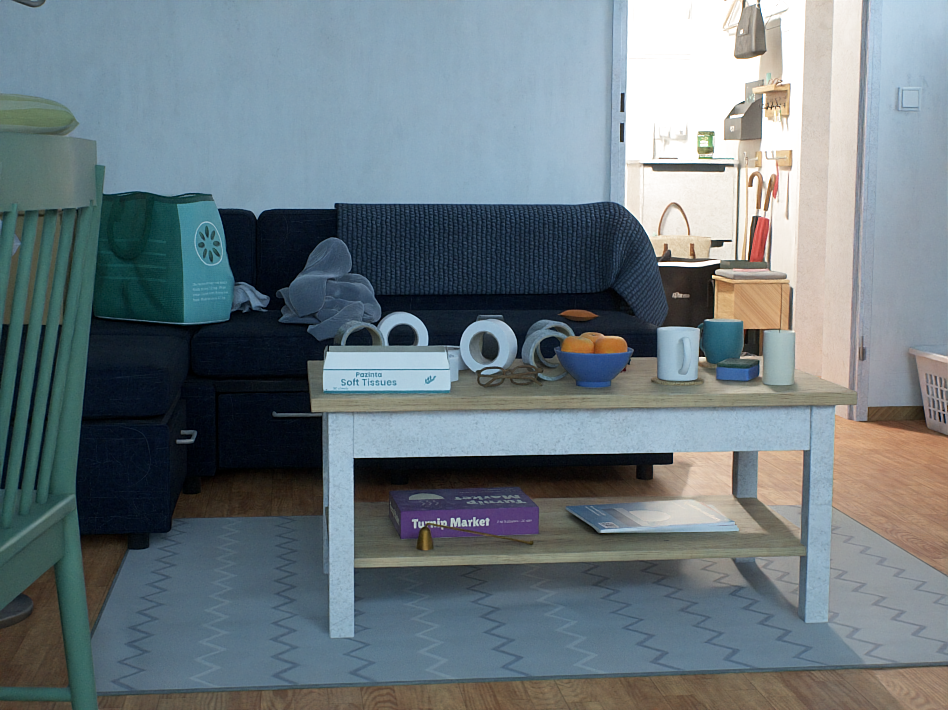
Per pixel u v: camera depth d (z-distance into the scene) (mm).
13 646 2653
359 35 4832
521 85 4915
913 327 5180
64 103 4744
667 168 7304
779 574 3145
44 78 4728
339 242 4174
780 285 6358
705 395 2693
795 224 6318
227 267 4085
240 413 3950
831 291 5356
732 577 3120
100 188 1752
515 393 2682
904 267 5150
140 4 4737
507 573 3142
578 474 4223
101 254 4124
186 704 2366
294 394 3963
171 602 2914
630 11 7194
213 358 3919
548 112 4936
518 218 4639
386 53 4849
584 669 2530
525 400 2653
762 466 4356
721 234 7109
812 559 2787
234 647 2638
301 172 4861
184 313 3988
